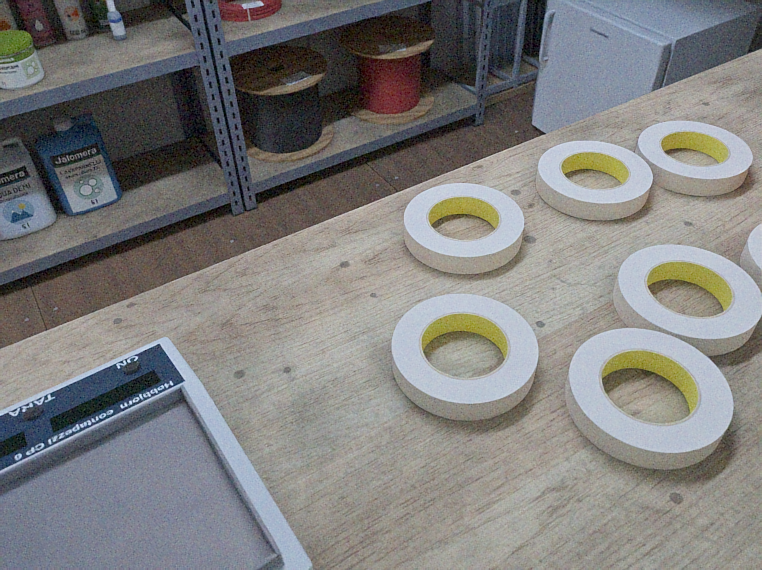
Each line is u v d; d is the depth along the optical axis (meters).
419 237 0.709
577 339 0.632
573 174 0.826
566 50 2.286
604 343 0.596
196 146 2.395
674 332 0.603
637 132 0.891
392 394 0.592
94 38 1.936
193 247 2.147
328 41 2.525
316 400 0.589
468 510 0.511
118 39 1.916
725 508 0.507
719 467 0.532
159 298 0.688
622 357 0.593
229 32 1.942
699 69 2.129
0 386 0.611
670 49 2.005
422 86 2.650
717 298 0.665
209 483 0.463
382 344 0.634
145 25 1.994
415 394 0.574
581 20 2.180
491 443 0.553
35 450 0.496
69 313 1.948
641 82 2.072
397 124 2.466
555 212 0.772
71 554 0.429
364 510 0.513
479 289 0.684
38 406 0.540
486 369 0.609
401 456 0.546
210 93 1.956
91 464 0.477
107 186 2.110
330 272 0.709
